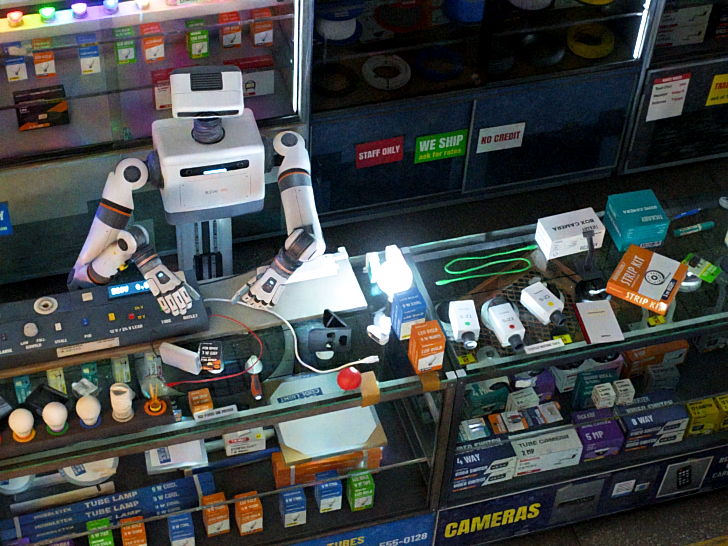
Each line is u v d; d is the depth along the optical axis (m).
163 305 3.741
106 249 3.836
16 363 3.732
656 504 4.696
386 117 5.175
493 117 5.310
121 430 3.622
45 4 4.388
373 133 5.213
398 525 4.261
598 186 5.758
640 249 4.114
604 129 5.533
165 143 3.995
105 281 3.901
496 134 5.378
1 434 3.571
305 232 3.621
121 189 3.982
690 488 4.621
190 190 4.044
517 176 5.581
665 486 4.564
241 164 4.024
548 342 3.912
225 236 4.500
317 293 3.975
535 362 3.869
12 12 4.375
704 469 4.558
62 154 4.852
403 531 4.294
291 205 3.983
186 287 3.768
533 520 4.474
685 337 3.989
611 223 4.191
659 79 5.386
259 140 4.026
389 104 5.109
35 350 3.718
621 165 5.702
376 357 3.838
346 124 5.142
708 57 5.406
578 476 4.365
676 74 5.395
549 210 5.649
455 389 3.855
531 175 5.601
